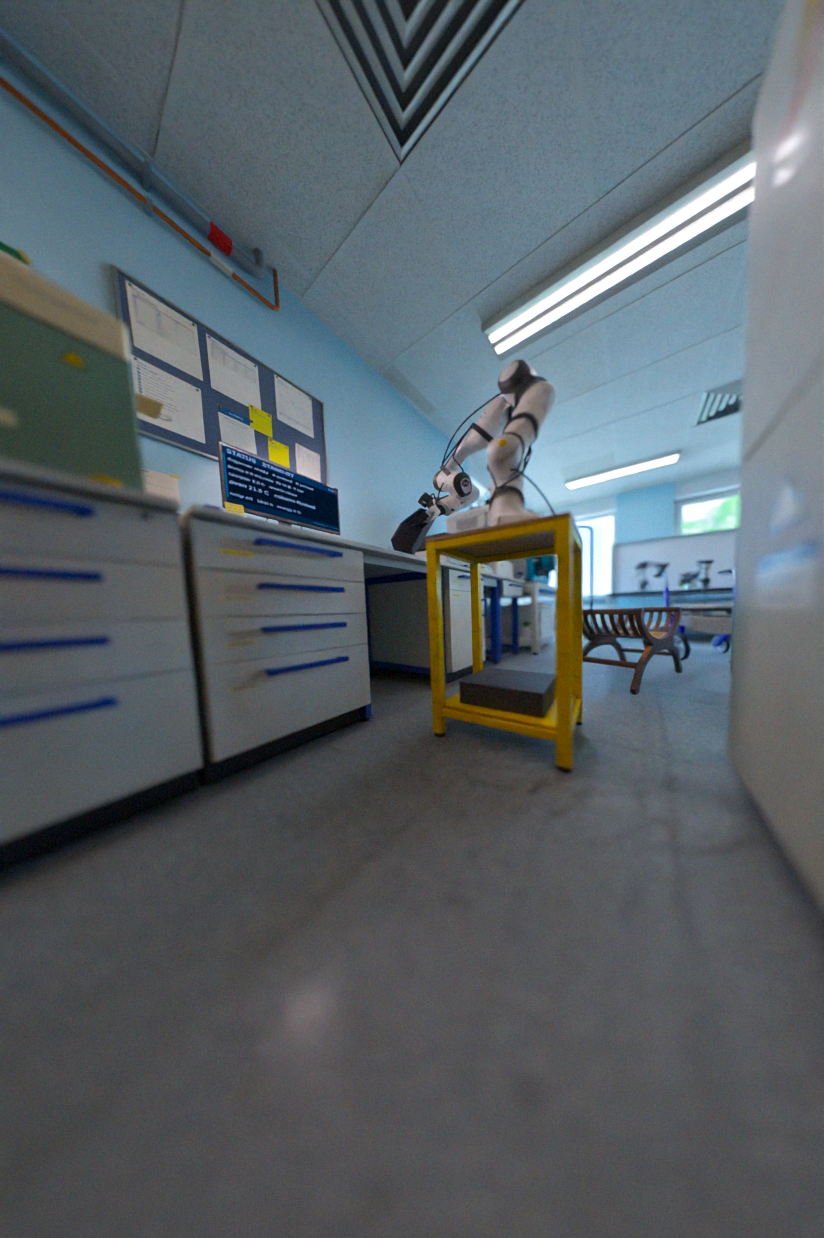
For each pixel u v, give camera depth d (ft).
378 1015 0.977
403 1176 0.698
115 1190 0.689
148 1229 0.645
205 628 2.090
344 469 5.926
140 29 2.702
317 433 5.365
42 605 1.513
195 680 2.283
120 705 1.750
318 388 5.414
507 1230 0.635
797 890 1.368
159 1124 0.777
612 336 5.889
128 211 3.360
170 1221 0.653
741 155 3.474
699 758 2.555
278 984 1.065
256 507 3.697
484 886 1.423
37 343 1.567
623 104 3.167
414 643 5.493
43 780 1.523
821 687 1.103
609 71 2.970
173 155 3.446
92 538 1.651
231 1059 0.888
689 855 1.572
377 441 6.682
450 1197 0.672
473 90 3.060
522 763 2.540
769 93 1.612
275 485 3.890
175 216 3.703
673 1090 0.813
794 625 1.290
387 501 6.980
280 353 4.824
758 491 1.677
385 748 2.875
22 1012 1.005
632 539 14.006
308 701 2.769
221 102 3.097
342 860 1.590
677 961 1.106
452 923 1.258
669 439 9.613
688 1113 0.776
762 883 1.406
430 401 7.600
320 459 5.424
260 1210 0.662
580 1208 0.656
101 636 1.600
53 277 2.932
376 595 6.035
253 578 2.352
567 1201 0.664
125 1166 0.719
